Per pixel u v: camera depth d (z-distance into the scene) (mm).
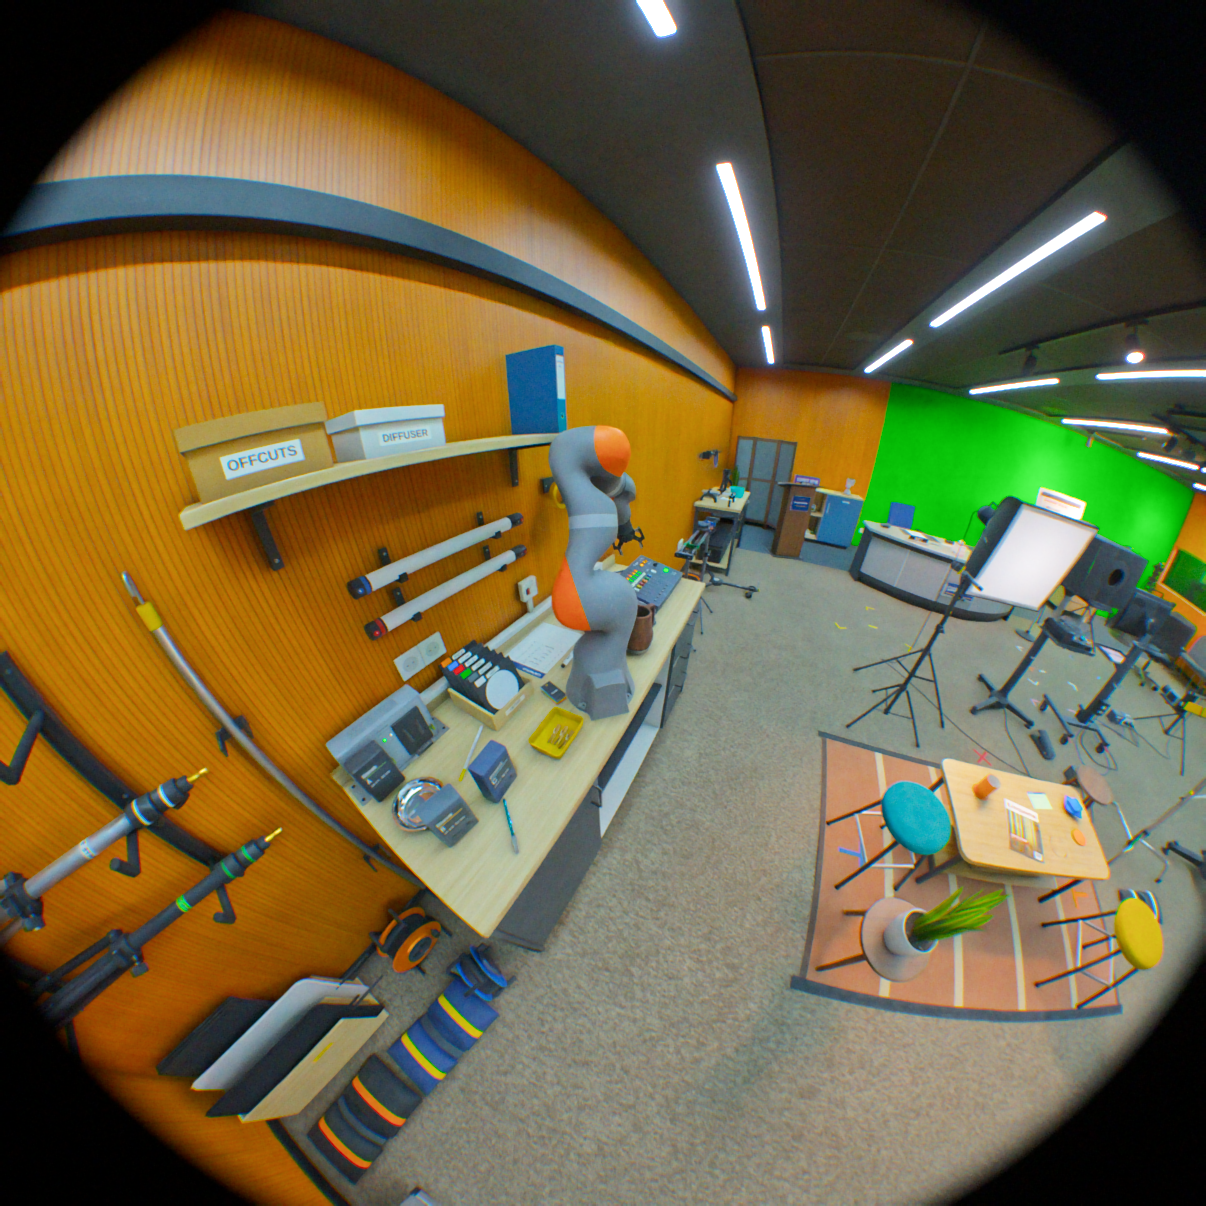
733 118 428
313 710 635
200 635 397
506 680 969
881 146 368
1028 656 1450
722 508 3419
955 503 3691
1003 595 1182
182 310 223
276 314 363
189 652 379
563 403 882
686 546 2007
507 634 1203
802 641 2643
